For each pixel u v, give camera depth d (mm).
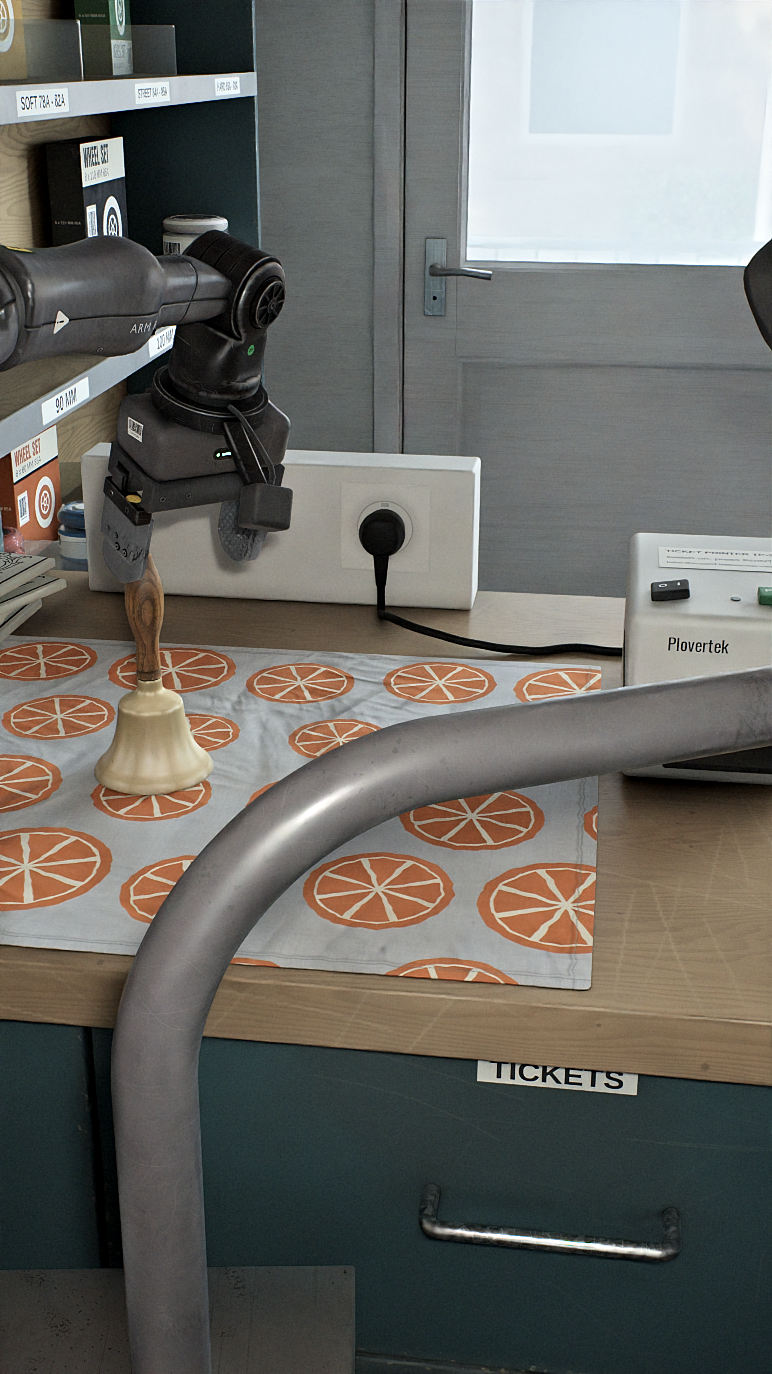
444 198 3054
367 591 1428
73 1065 932
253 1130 932
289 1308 844
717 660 1045
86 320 767
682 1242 919
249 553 1017
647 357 3113
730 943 894
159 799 1059
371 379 3203
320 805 445
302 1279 864
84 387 1863
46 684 1249
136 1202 473
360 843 1002
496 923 911
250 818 448
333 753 454
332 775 448
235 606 1430
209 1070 920
